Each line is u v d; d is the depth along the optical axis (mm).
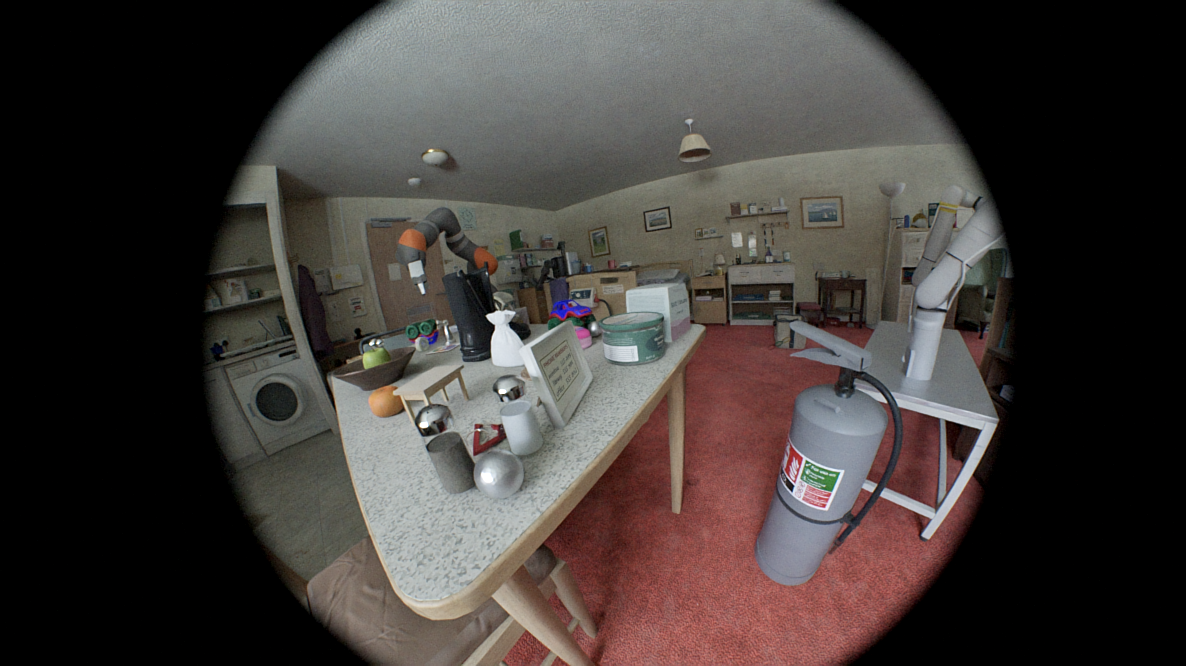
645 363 454
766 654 336
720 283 3206
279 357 1270
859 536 531
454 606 101
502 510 173
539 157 2398
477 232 3435
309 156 1112
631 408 314
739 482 920
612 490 1006
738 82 1330
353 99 871
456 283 542
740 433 1229
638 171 3202
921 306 497
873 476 717
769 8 688
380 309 2373
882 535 498
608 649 418
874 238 2311
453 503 178
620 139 2241
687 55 1102
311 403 1475
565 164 2697
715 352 2463
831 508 387
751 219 3120
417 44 721
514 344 520
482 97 1276
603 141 2250
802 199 2663
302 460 1152
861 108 1344
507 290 3408
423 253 957
